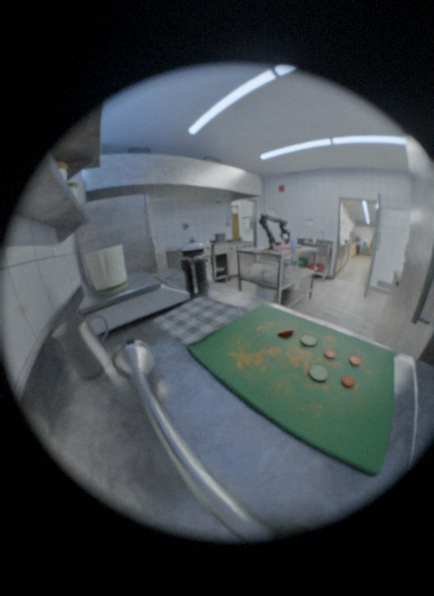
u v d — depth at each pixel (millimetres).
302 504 69
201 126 1360
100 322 343
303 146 1774
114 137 1015
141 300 422
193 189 2770
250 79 524
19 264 145
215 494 68
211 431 169
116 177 1222
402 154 914
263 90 677
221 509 55
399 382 178
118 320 383
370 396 167
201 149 2074
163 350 324
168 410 195
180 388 236
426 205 241
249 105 955
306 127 1273
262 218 1586
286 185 3565
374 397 162
